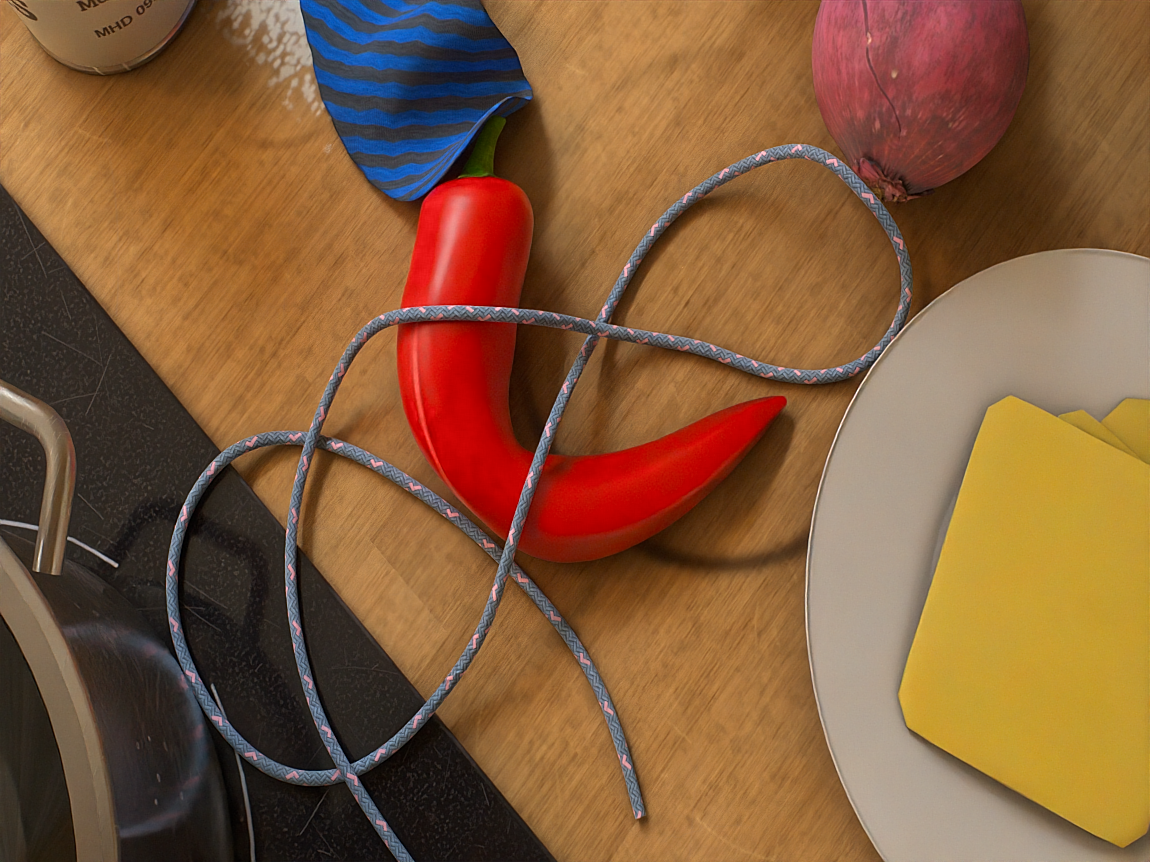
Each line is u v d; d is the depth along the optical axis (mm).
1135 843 450
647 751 467
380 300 496
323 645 472
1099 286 473
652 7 511
